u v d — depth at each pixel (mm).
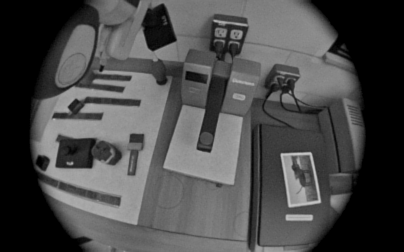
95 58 595
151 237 353
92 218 364
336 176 557
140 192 397
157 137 460
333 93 606
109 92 524
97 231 351
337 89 576
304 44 431
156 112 495
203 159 378
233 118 425
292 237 400
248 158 439
